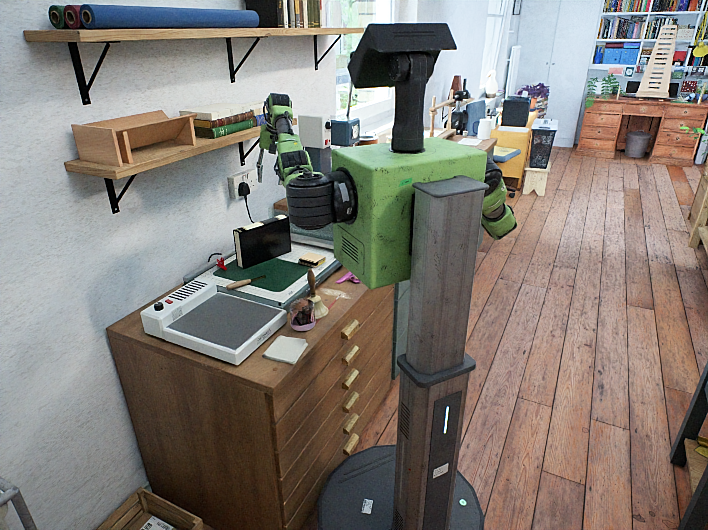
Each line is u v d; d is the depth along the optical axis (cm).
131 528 168.1
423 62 95.8
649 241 401.5
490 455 202.4
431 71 98.0
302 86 224.5
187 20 134.2
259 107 175.7
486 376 248.1
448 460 122.5
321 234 198.2
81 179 135.2
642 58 639.8
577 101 683.1
